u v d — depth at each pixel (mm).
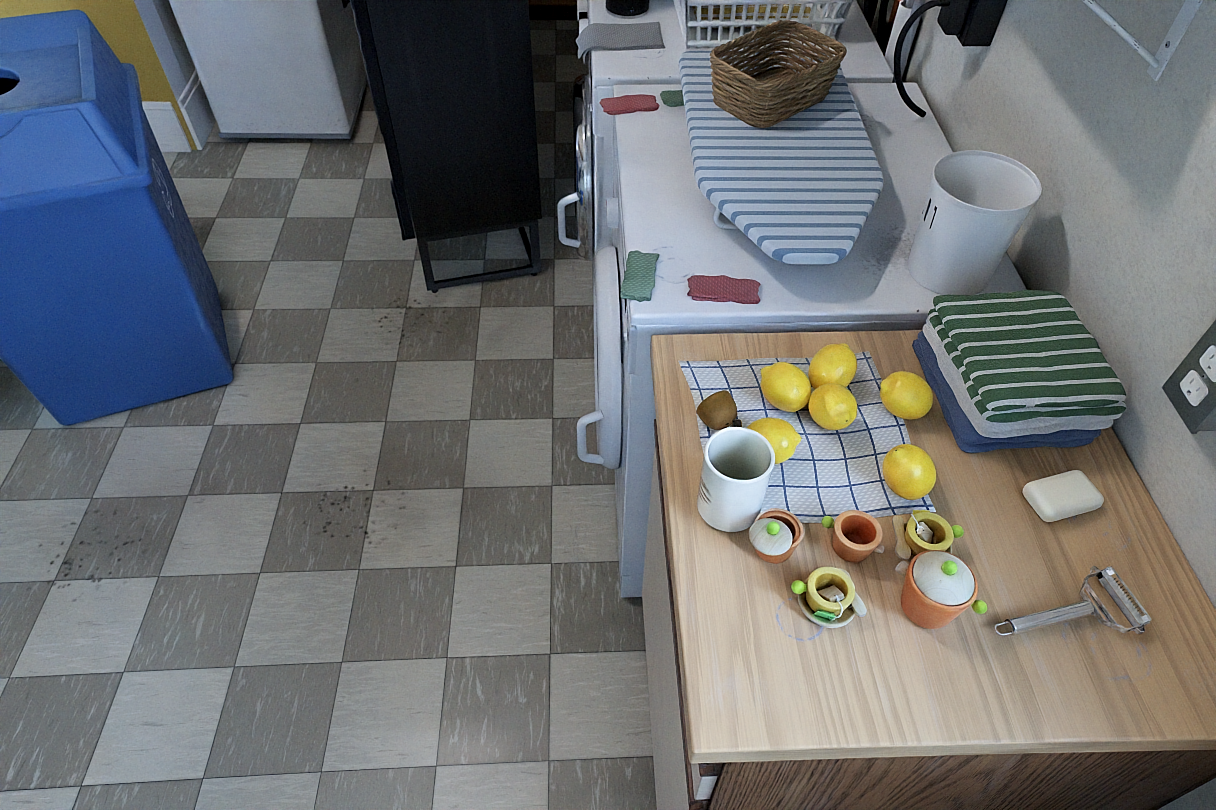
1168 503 1048
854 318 1281
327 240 2789
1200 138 987
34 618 1901
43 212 1809
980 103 1506
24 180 1744
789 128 1451
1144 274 1083
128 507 2094
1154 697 904
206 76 2932
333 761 1711
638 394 1393
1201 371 927
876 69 1757
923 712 885
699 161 1378
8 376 2364
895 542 1012
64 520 2066
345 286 2644
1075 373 1070
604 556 2032
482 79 2159
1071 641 942
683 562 994
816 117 1476
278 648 1864
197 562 1998
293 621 1906
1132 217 1104
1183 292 1016
